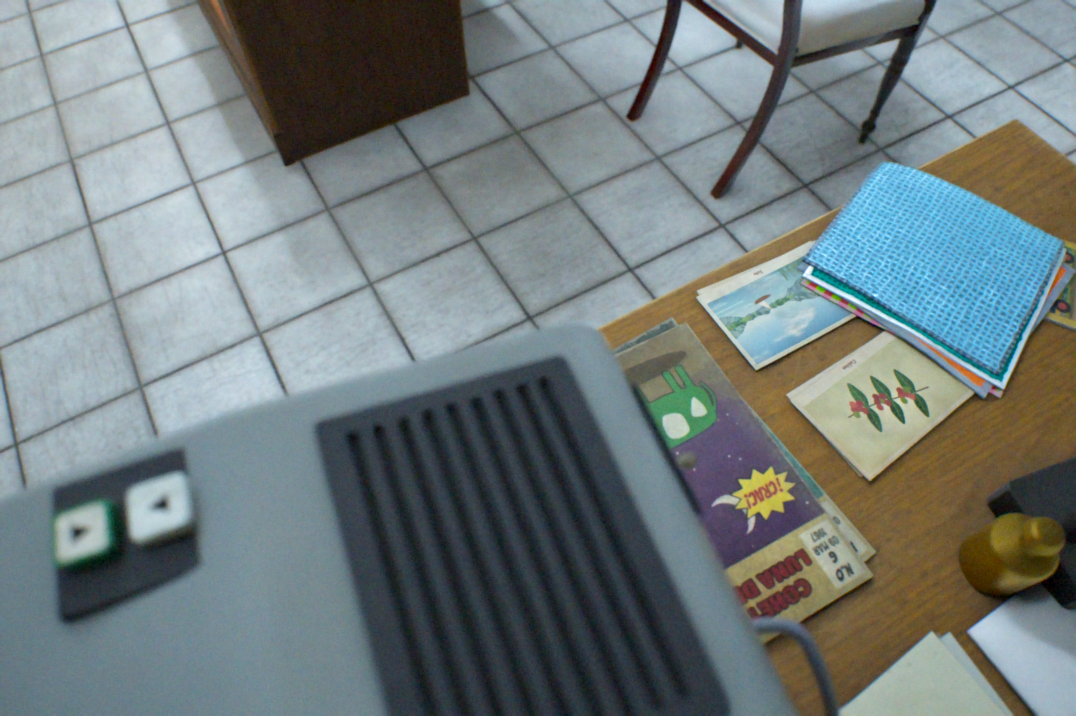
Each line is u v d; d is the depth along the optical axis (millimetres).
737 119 2046
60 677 229
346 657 230
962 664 503
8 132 2044
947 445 615
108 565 244
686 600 251
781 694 241
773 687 240
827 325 677
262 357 1634
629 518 262
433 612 240
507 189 1903
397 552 247
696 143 1994
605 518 265
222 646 230
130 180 1933
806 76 2149
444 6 1837
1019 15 2330
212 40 2258
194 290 1734
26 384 1598
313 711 220
